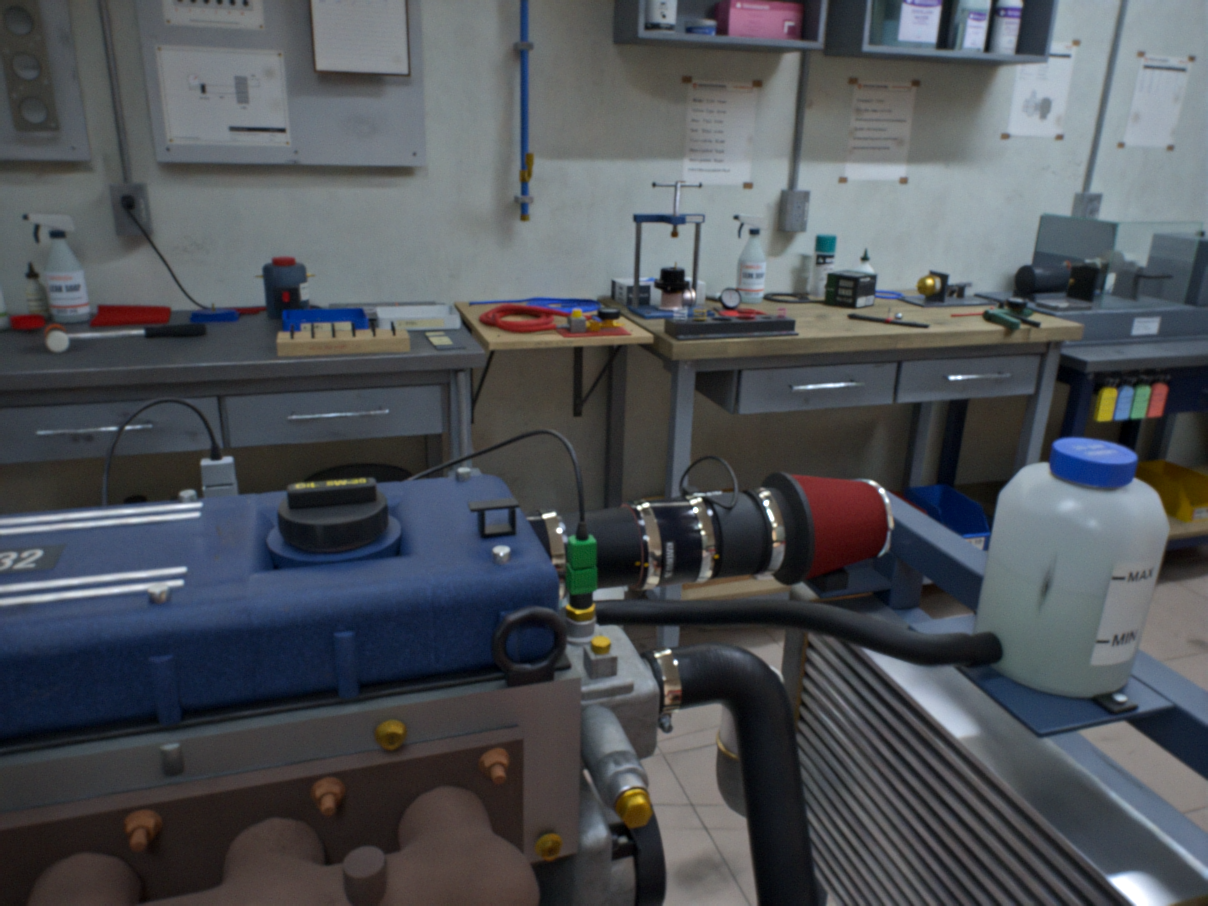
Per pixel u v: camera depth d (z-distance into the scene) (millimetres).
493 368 2629
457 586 504
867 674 875
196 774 475
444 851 455
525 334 2154
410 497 612
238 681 478
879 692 858
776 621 728
